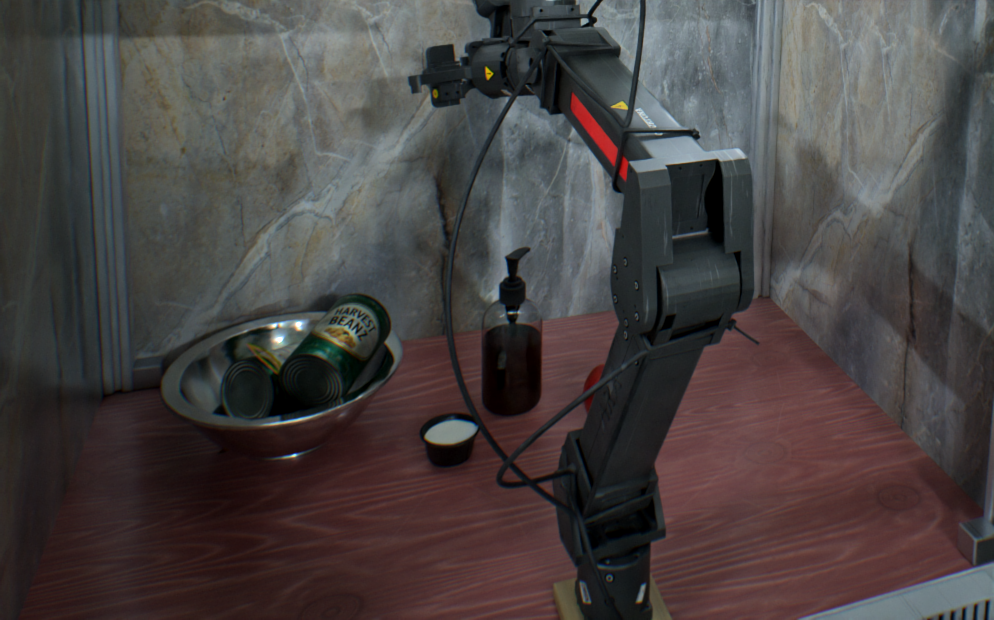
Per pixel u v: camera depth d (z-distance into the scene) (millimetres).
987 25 963
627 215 656
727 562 899
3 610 765
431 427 1050
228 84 1154
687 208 678
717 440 1086
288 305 1217
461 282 1297
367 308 1082
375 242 1246
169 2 1118
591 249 1360
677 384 722
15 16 830
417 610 828
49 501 898
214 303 1184
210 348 1090
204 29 1136
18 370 817
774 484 1013
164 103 1131
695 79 1382
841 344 1249
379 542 907
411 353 1247
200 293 1176
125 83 1113
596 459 771
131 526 915
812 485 1014
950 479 1033
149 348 1164
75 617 806
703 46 1379
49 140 926
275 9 1161
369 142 1225
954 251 1021
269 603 829
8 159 803
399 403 1134
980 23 973
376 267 1251
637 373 665
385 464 1022
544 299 1345
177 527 916
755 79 1407
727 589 865
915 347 1092
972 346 996
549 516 951
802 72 1333
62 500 942
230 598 833
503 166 1295
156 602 826
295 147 1193
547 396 1161
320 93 1194
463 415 1065
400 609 828
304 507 951
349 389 1023
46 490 890
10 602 782
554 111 827
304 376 1003
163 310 1164
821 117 1286
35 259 872
